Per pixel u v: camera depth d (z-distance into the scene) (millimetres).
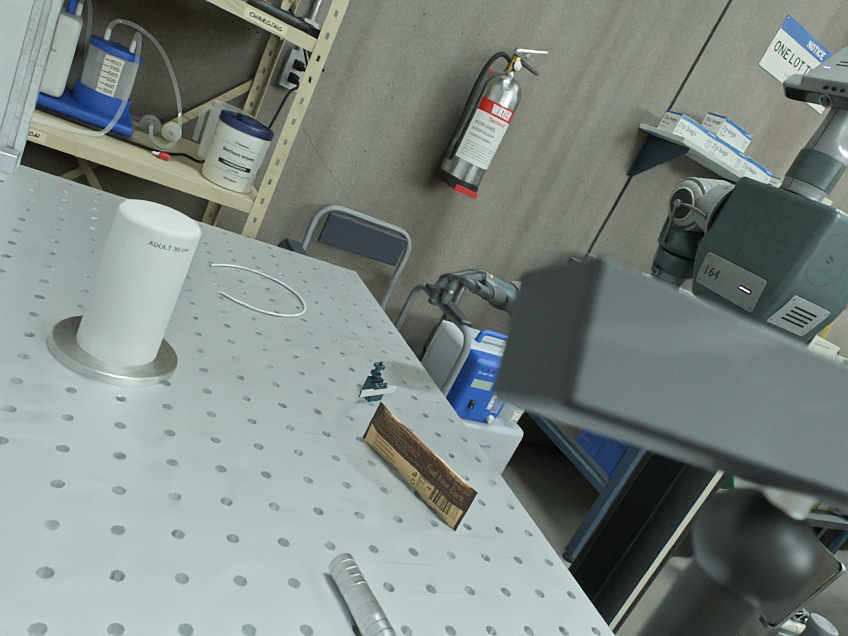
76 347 767
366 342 1227
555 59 2237
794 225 1016
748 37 2514
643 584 1323
